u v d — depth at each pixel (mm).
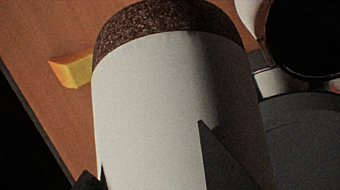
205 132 163
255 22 291
